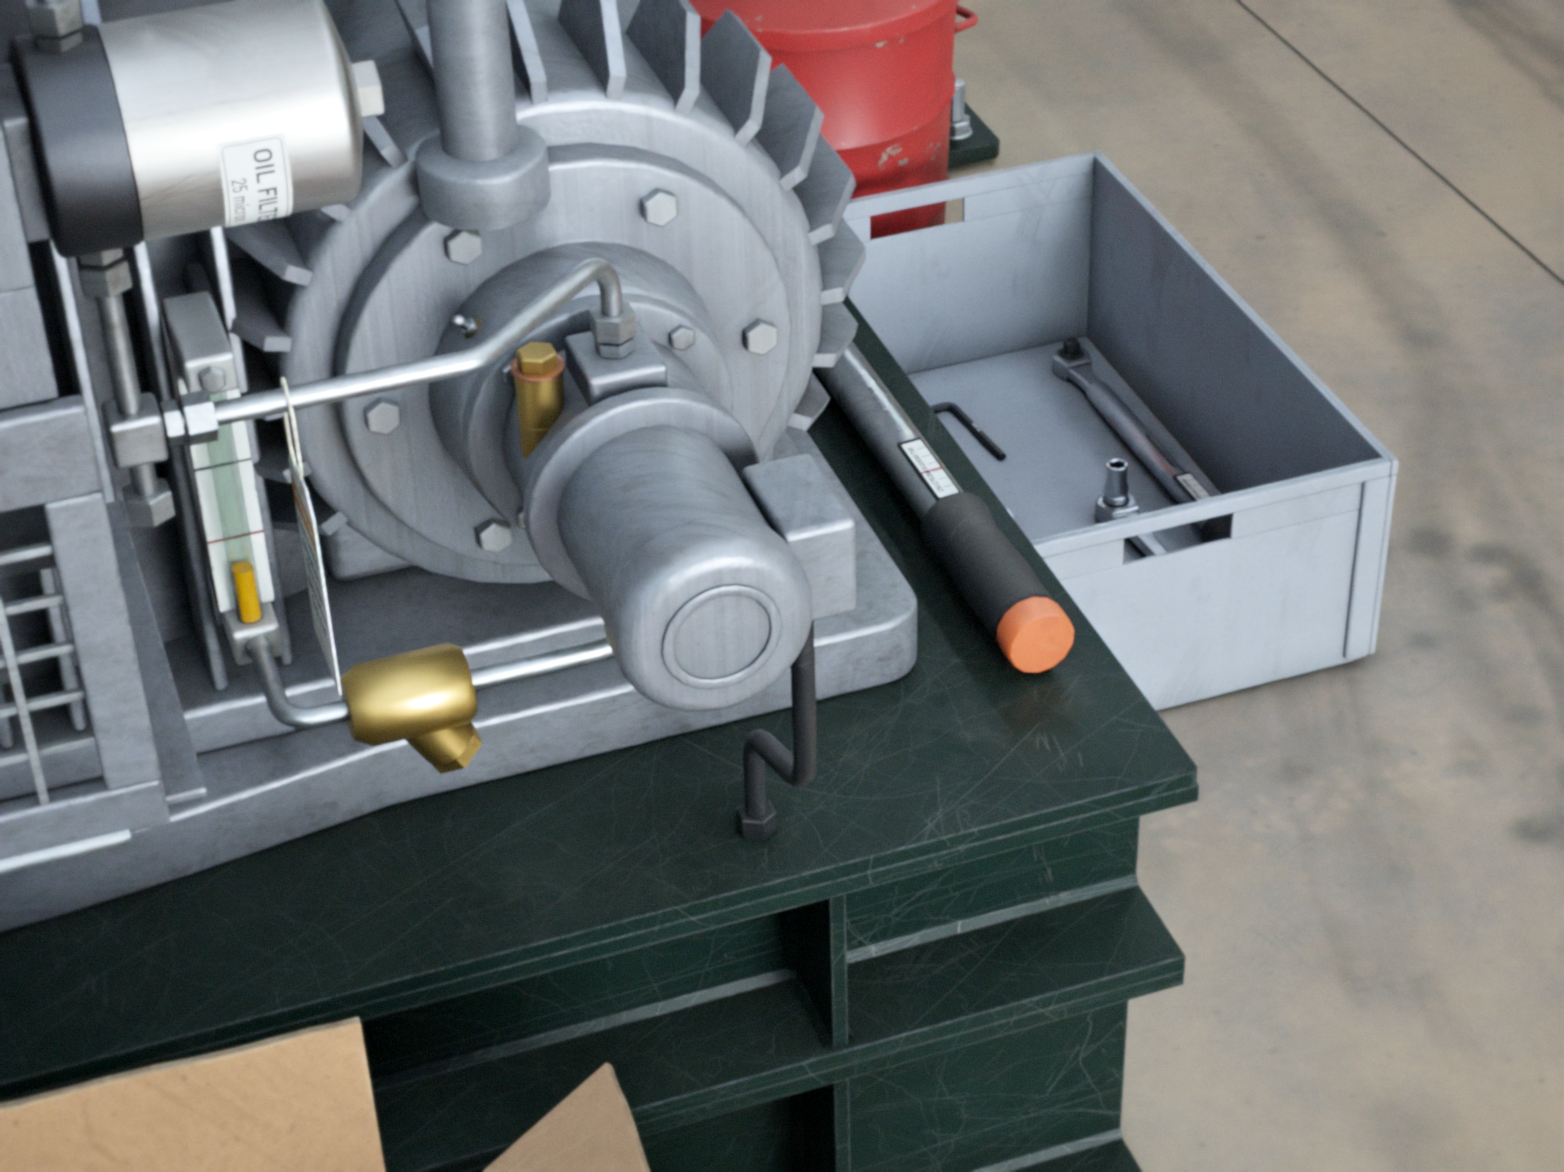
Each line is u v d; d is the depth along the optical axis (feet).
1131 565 7.774
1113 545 7.710
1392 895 7.515
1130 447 9.105
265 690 5.287
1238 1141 6.842
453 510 5.478
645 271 5.226
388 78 5.313
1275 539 7.902
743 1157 6.399
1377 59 11.427
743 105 5.342
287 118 4.116
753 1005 6.047
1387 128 10.958
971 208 9.288
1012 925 6.220
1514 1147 6.802
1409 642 8.381
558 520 4.988
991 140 10.746
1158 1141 6.849
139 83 4.062
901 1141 6.552
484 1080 5.895
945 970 6.117
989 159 10.762
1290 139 10.905
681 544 4.649
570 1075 5.901
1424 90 11.199
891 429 6.618
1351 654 8.234
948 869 6.102
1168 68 11.416
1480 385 9.482
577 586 5.085
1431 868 7.595
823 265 5.661
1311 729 8.073
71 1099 4.015
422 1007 5.810
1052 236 9.461
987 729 5.951
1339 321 9.832
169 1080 4.051
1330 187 10.594
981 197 9.277
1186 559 7.831
